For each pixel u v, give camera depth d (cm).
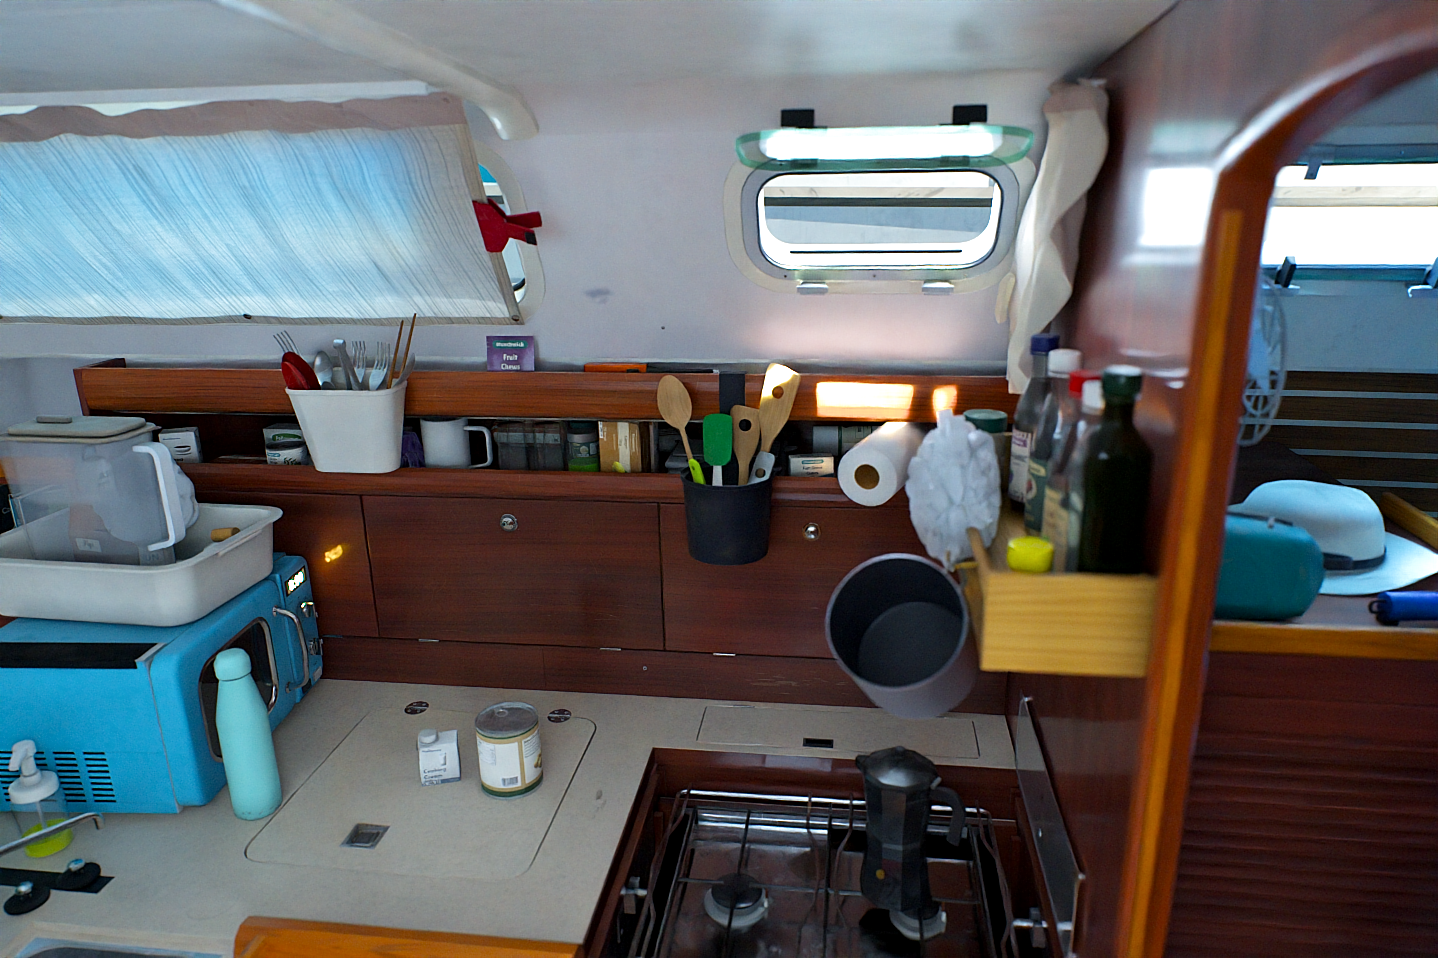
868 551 169.6
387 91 125.6
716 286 158.9
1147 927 94.5
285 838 145.9
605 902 135.7
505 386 169.3
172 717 144.4
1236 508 150.4
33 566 149.9
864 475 155.9
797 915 140.4
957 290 153.9
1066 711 127.0
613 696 184.0
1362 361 152.7
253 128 135.4
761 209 149.6
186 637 149.0
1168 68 90.8
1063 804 127.5
